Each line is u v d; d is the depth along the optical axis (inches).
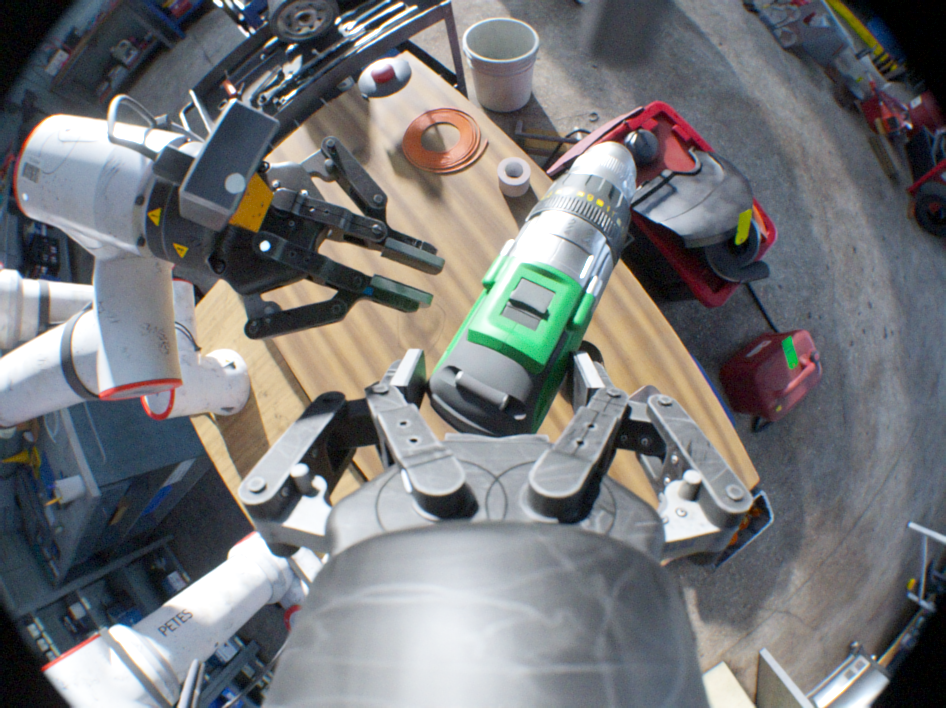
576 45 56.30
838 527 49.60
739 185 34.56
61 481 23.92
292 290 25.79
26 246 55.37
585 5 54.16
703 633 52.99
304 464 3.85
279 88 27.54
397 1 27.03
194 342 22.17
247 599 15.19
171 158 3.74
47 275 60.62
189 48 67.51
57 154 3.79
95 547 41.43
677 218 36.59
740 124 52.91
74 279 70.70
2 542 24.09
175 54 68.31
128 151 4.72
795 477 51.73
